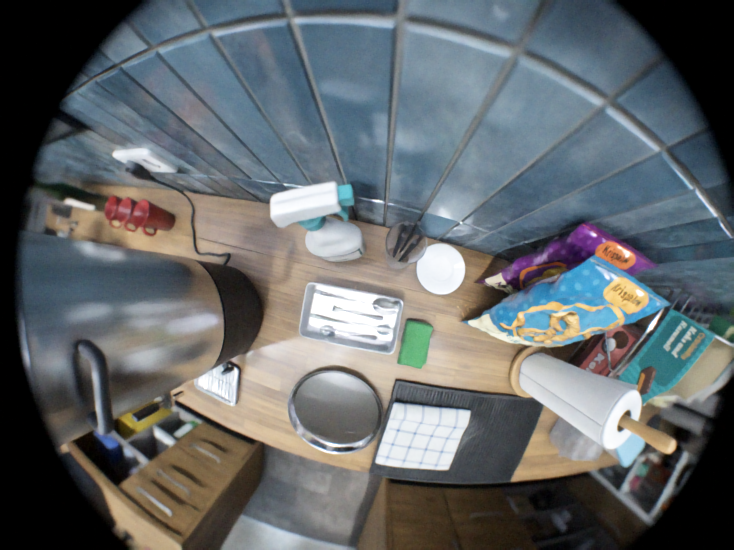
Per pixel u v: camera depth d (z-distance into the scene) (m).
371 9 0.061
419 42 0.075
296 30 0.075
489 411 0.419
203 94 0.120
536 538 0.877
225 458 0.976
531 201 0.192
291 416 0.415
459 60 0.079
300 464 1.287
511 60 0.070
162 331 0.181
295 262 0.443
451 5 0.052
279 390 0.432
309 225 0.217
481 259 0.443
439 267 0.435
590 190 0.135
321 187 0.175
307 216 0.196
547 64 0.064
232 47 0.080
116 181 0.406
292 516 1.259
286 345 0.436
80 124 0.114
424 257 0.431
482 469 0.416
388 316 0.436
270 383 0.432
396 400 0.421
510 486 1.228
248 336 0.384
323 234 0.263
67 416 0.065
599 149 0.094
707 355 0.174
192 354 0.229
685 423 0.306
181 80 0.101
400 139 0.162
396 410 0.396
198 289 0.258
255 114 0.150
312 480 1.280
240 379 0.432
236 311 0.338
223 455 0.991
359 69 0.099
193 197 0.450
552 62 0.061
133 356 0.140
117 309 0.130
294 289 0.441
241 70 0.100
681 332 0.165
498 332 0.344
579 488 1.030
